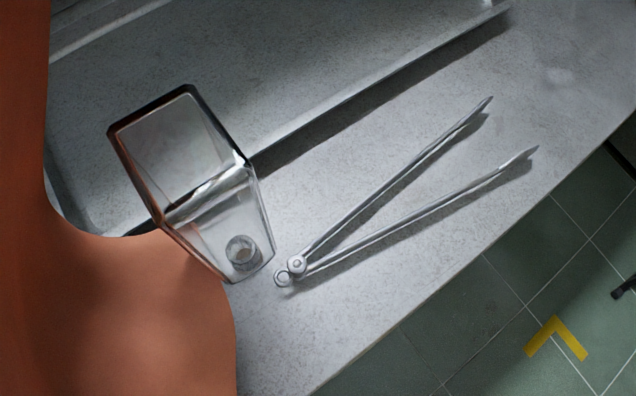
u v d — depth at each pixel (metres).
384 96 0.377
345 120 0.365
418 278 0.308
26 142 0.142
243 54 0.387
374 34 0.405
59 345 0.171
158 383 0.187
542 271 1.236
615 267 1.248
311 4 0.420
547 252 1.263
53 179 0.306
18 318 0.122
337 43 0.397
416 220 0.327
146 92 0.366
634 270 1.246
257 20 0.407
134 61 0.381
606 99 0.391
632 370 1.111
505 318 1.174
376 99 0.375
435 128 0.365
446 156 0.353
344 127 0.361
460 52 0.405
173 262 0.249
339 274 0.307
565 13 0.444
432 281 0.307
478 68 0.397
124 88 0.367
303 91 0.371
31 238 0.174
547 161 0.355
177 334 0.203
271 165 0.343
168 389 0.190
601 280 1.229
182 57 0.384
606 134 0.372
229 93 0.368
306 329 0.290
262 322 0.290
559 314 1.182
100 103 0.360
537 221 1.307
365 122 0.364
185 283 0.234
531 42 0.418
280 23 0.406
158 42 0.392
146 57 0.383
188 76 0.374
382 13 0.418
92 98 0.362
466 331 1.156
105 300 0.209
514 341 1.146
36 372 0.132
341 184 0.338
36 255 0.180
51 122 0.350
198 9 0.413
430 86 0.384
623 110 0.386
